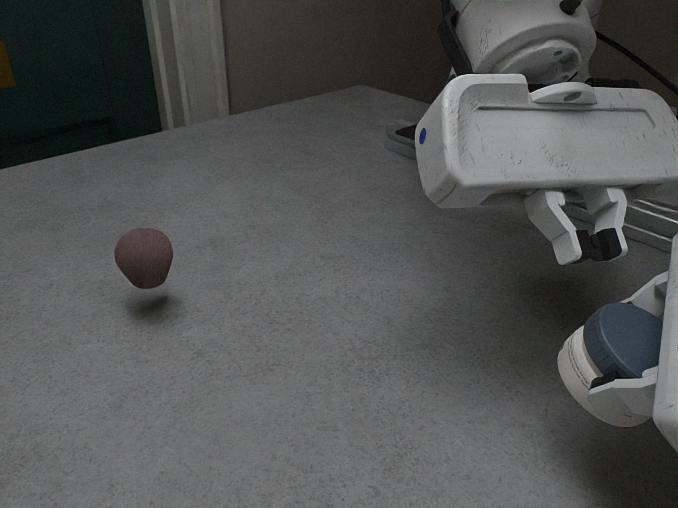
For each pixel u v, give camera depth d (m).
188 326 0.516
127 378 0.457
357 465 0.389
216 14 1.108
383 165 0.856
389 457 0.395
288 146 0.919
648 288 0.359
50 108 1.077
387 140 0.907
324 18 1.330
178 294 0.559
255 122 1.022
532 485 0.377
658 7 1.434
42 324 0.515
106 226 0.677
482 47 0.382
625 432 0.417
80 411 0.427
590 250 0.348
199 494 0.367
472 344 0.501
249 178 0.806
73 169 0.824
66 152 1.141
